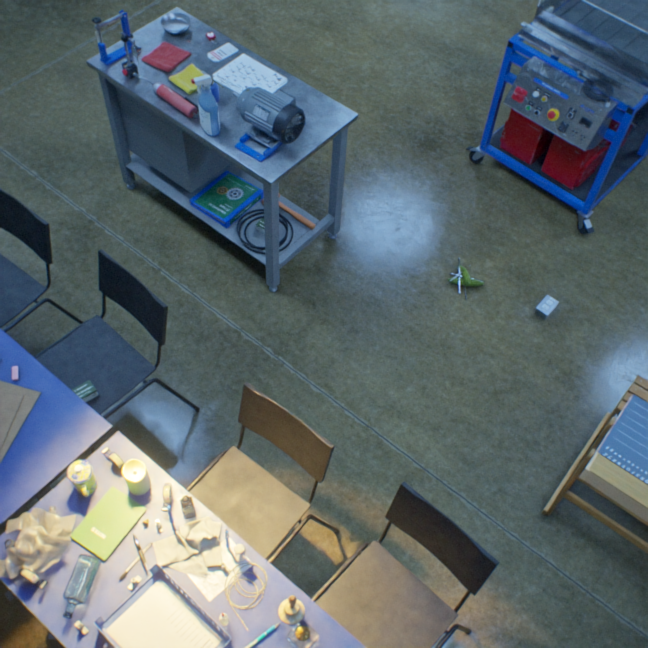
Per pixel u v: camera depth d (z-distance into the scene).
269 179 3.456
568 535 3.511
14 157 4.644
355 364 3.957
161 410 3.762
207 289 4.174
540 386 3.937
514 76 4.214
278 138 3.450
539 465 3.695
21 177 4.558
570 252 4.437
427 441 3.737
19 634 3.172
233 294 4.164
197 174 4.119
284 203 4.280
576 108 3.879
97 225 4.384
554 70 3.962
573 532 3.520
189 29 4.017
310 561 3.392
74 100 4.943
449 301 4.205
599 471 2.961
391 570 2.935
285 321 4.083
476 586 2.731
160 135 3.988
